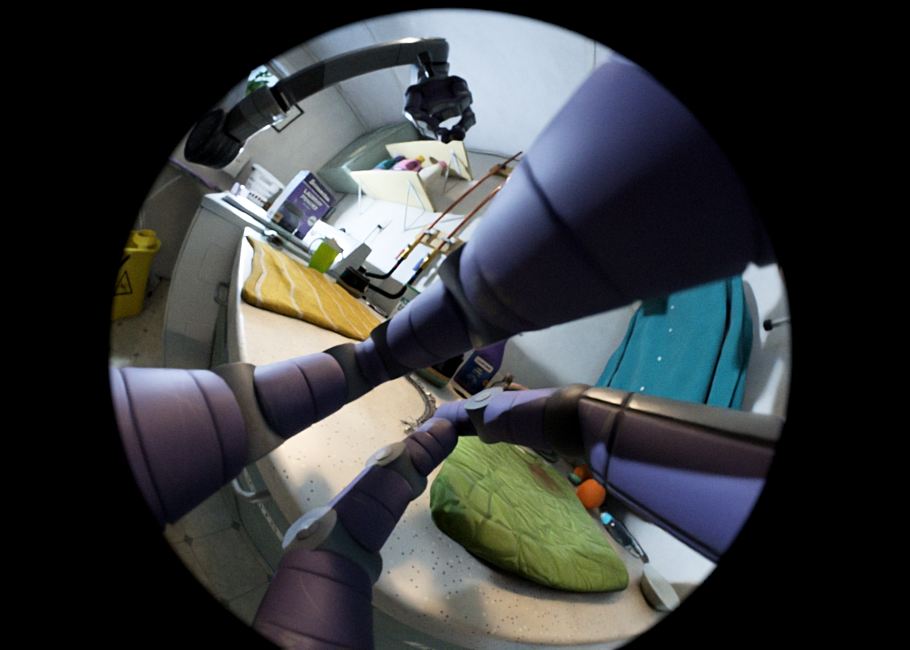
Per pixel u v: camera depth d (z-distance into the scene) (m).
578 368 0.553
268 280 0.146
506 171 0.695
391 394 0.183
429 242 0.729
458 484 0.090
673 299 0.255
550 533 0.089
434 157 0.705
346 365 0.056
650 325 0.333
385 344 0.060
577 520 0.121
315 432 0.076
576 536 0.091
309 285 0.254
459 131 0.146
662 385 0.216
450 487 0.084
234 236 0.218
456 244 0.694
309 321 0.169
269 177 0.460
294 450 0.058
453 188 0.802
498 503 0.093
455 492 0.082
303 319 0.162
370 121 0.759
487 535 0.062
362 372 0.061
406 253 0.712
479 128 0.626
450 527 0.061
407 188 0.682
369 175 0.688
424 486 0.060
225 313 0.197
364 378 0.061
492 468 0.143
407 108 0.109
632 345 0.398
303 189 0.378
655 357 0.276
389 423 0.136
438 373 0.311
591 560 0.058
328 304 0.257
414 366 0.058
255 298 0.102
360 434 0.102
